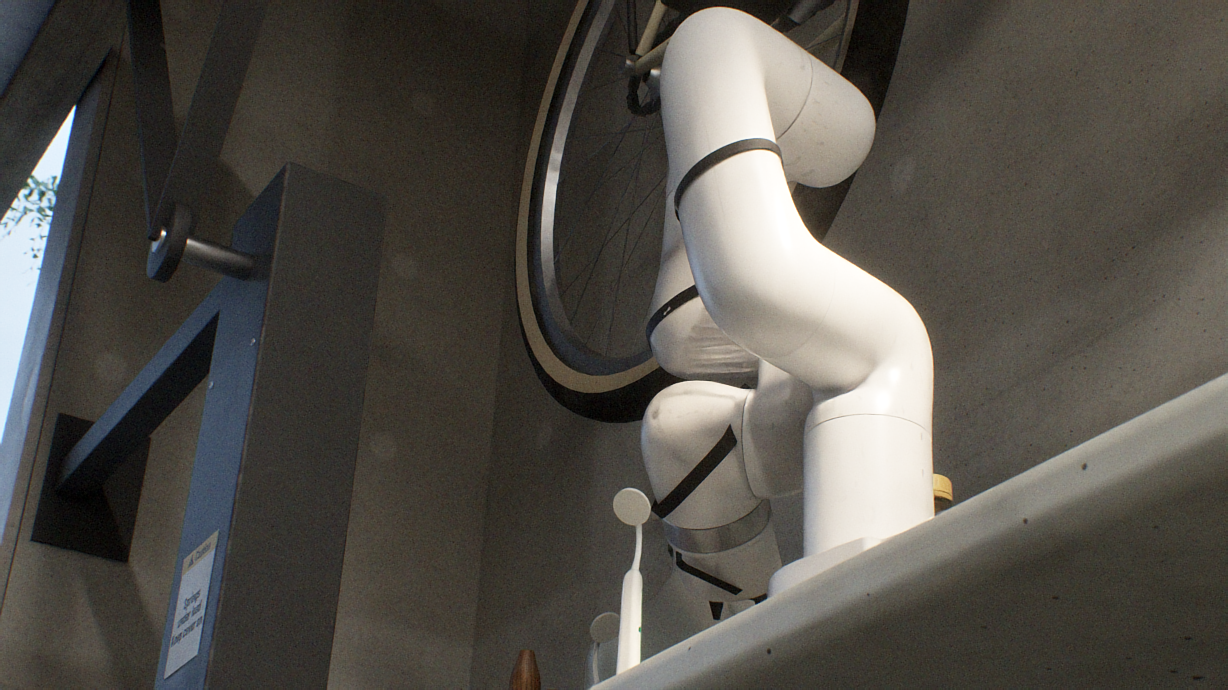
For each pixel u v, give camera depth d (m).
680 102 1.248
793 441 1.268
